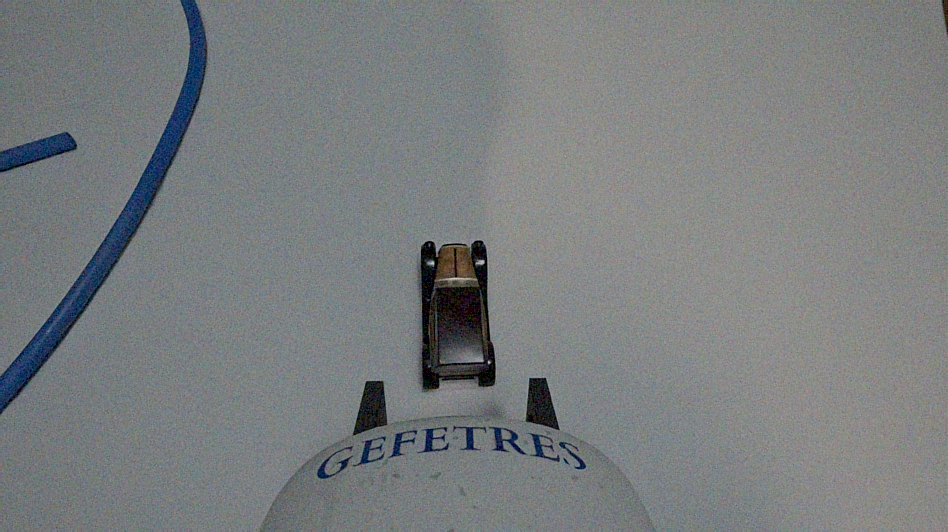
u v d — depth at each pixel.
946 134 0.238
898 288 0.196
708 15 0.263
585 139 0.217
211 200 0.188
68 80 0.208
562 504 0.072
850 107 0.240
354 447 0.084
